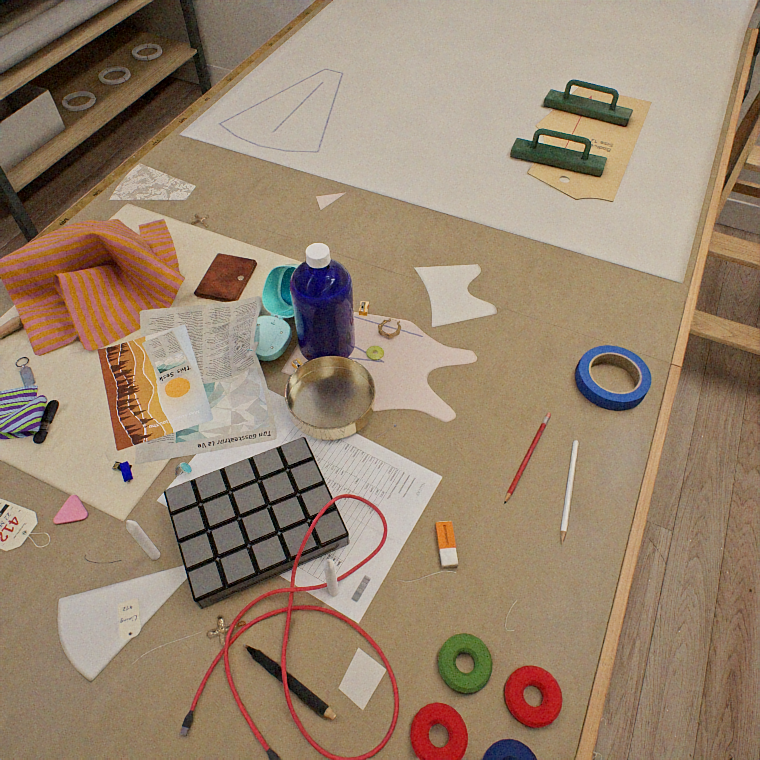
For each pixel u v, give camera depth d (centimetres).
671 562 174.5
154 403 97.8
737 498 186.0
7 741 70.8
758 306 231.9
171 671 75.1
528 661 75.7
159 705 72.9
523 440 94.0
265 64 160.2
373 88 153.2
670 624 164.6
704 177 131.9
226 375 100.7
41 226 259.4
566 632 77.6
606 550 83.9
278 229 122.5
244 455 92.5
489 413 96.9
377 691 73.7
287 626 77.3
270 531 81.8
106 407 97.6
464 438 94.3
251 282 113.7
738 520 181.8
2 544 84.4
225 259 115.5
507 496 87.9
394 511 87.2
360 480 90.0
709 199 127.8
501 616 78.8
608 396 95.7
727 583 171.0
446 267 116.0
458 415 96.7
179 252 118.5
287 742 70.6
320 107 148.2
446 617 78.7
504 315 109.0
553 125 143.2
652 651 160.7
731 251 179.7
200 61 304.4
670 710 152.6
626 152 136.9
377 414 96.8
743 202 249.0
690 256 117.8
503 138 140.6
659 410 97.4
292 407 96.8
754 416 203.2
